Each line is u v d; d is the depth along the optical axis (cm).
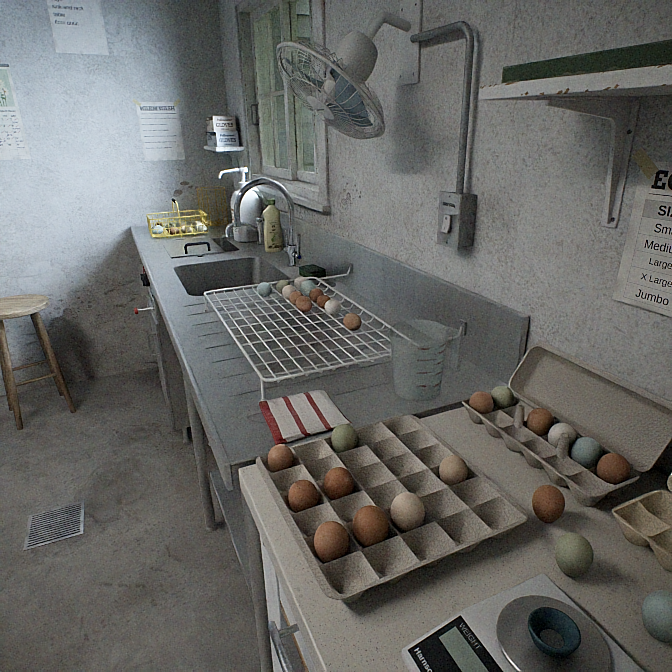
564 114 84.3
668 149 70.0
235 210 183.4
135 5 256.2
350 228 167.6
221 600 163.3
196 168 294.3
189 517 198.5
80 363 305.1
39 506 206.0
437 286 123.7
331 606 58.1
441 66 111.0
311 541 63.6
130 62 263.6
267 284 149.7
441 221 112.8
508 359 104.7
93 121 265.8
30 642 151.1
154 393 292.3
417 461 78.1
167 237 256.5
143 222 292.5
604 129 78.2
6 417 270.9
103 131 269.1
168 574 173.2
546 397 93.3
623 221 78.0
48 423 264.5
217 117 261.9
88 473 225.2
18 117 251.8
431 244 126.3
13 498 210.8
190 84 278.3
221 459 83.8
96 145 270.0
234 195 238.1
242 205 236.2
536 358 97.2
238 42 244.6
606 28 75.1
